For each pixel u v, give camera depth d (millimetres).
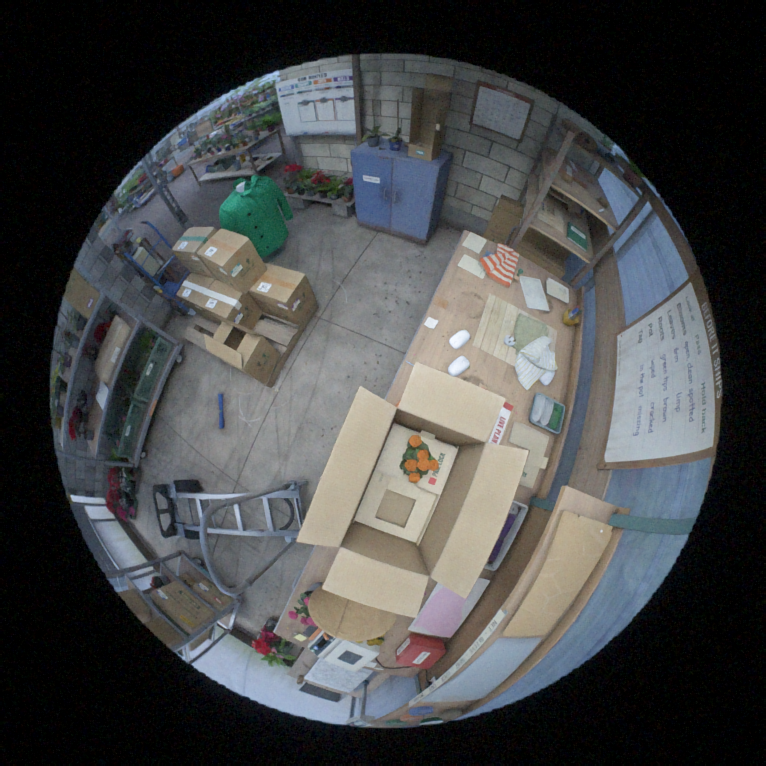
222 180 2868
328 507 557
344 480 582
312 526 532
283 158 2919
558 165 632
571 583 404
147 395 1692
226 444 1862
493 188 1713
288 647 1258
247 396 1958
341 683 804
